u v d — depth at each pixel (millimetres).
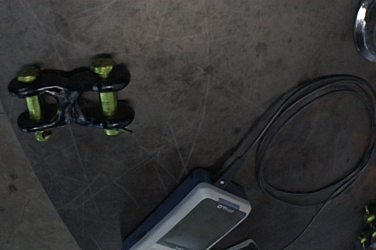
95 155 233
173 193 249
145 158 238
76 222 259
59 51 201
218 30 208
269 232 295
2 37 192
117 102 214
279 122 241
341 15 214
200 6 201
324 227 309
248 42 213
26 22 191
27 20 190
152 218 253
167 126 230
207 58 214
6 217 1403
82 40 200
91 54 204
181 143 237
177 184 252
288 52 220
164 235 232
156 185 250
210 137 238
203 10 202
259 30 211
